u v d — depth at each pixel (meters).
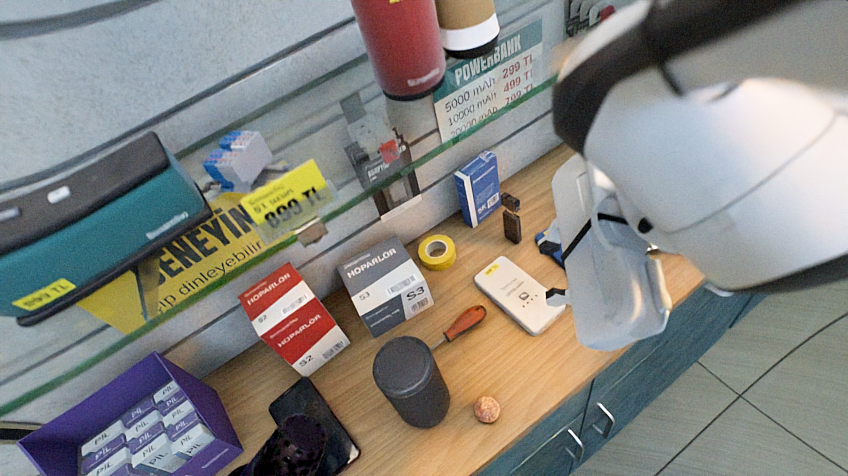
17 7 0.360
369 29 0.386
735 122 0.201
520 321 0.639
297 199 0.345
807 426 1.235
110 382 0.556
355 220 0.686
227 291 0.629
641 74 0.169
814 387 1.288
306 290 0.591
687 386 1.347
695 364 1.384
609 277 0.384
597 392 0.710
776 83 0.111
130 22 0.389
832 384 1.289
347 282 0.674
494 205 0.794
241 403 0.664
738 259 0.219
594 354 0.601
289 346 0.605
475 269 0.730
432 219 0.790
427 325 0.682
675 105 0.205
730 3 0.108
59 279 0.337
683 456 1.231
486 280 0.693
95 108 0.412
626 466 1.247
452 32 0.449
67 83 0.392
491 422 0.573
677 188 0.221
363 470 0.567
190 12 0.409
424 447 0.570
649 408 1.332
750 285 0.224
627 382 0.817
